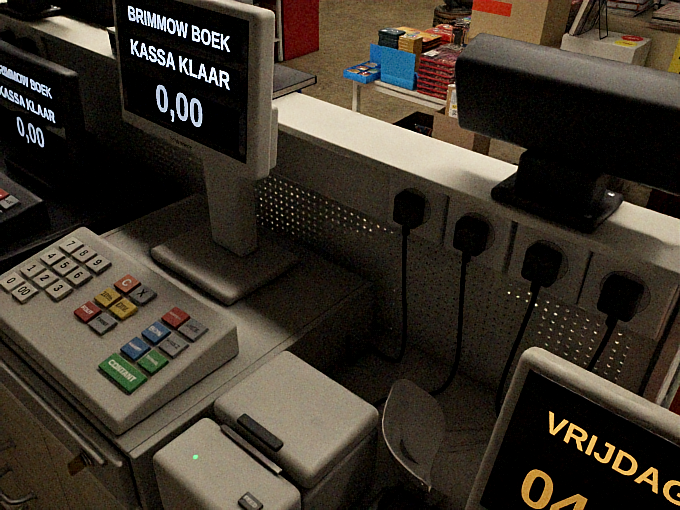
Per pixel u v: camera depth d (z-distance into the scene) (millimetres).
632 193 3549
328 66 5313
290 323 836
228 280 882
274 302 872
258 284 889
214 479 621
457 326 886
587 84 547
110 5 1127
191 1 701
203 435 665
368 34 6139
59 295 815
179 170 1198
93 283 834
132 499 701
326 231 986
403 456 726
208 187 902
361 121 816
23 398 815
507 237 723
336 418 672
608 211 614
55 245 902
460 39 3271
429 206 779
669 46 2418
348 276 926
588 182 594
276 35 5342
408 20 6600
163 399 707
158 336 745
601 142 566
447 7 5255
